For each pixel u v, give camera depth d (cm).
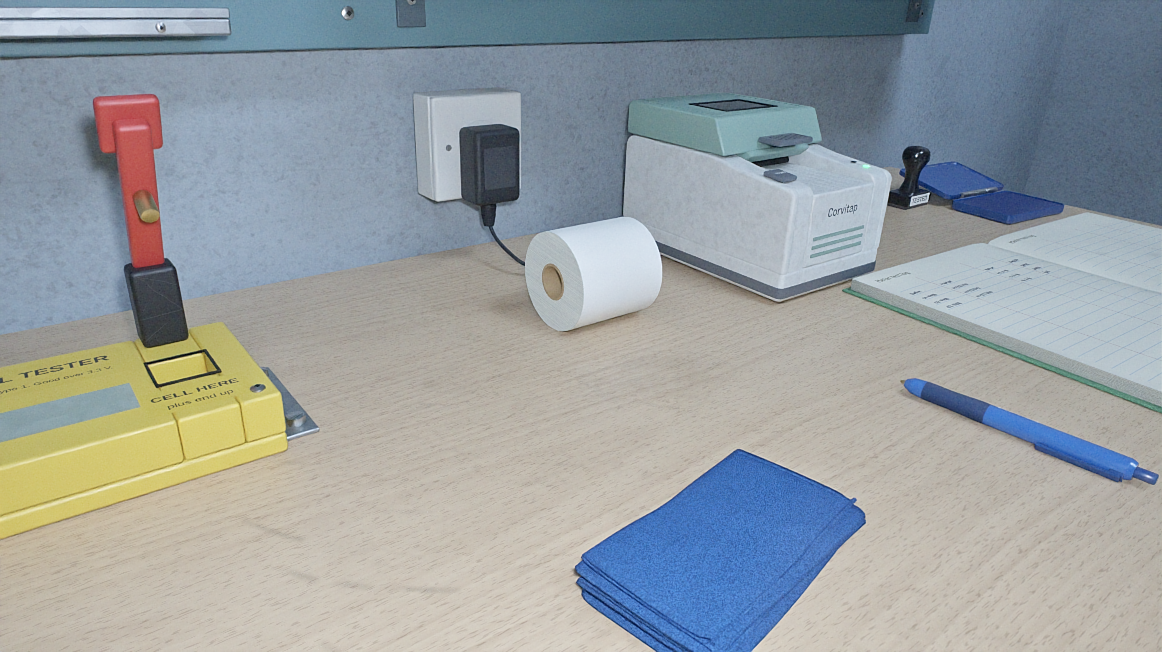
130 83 54.5
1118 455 41.4
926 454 43.2
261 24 54.9
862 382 50.8
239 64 58.3
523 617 31.3
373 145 66.7
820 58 98.1
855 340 56.8
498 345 54.2
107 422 36.9
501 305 60.8
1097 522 38.1
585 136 80.0
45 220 54.3
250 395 39.6
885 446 43.8
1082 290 64.3
